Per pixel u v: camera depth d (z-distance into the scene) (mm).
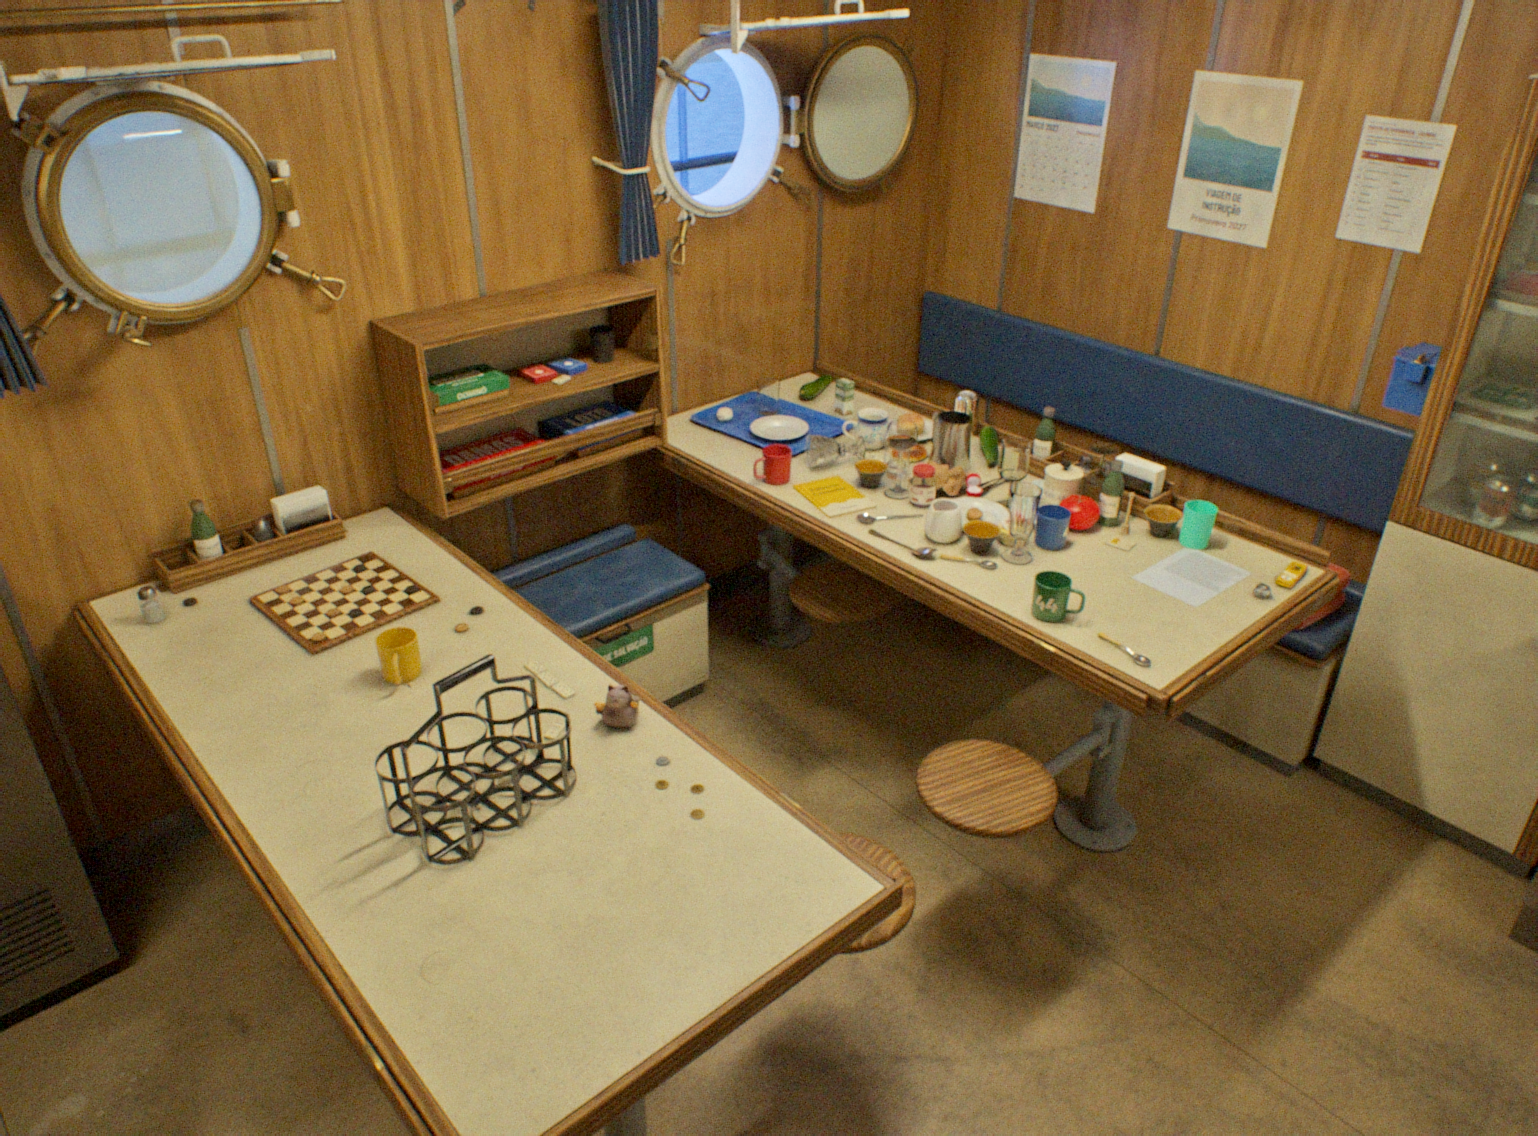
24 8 2062
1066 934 2660
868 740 3282
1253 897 2761
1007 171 3626
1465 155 2664
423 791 1947
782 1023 2445
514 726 1934
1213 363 3313
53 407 2339
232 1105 2273
